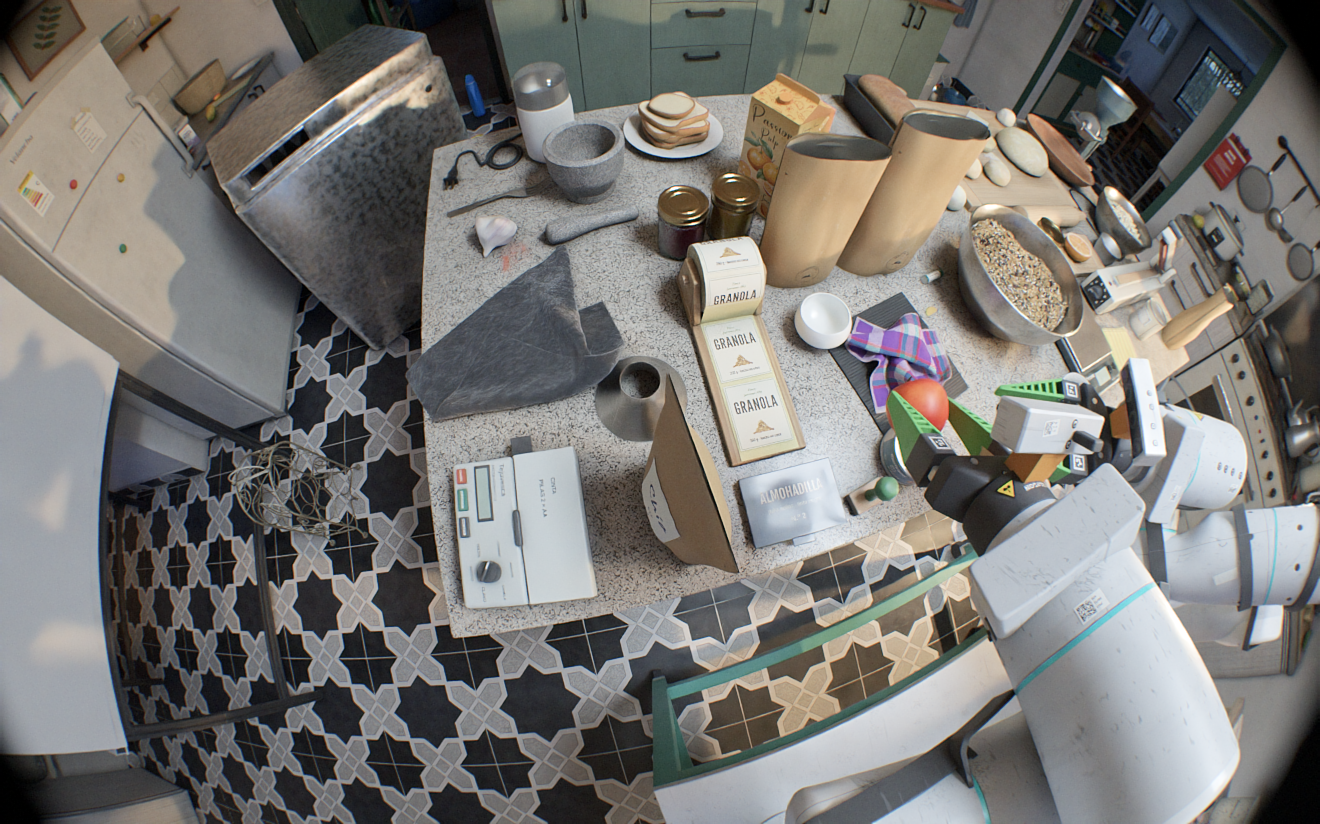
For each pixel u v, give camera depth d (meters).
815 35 1.652
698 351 0.589
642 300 0.625
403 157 1.092
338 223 1.056
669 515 0.368
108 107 0.415
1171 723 0.055
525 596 0.445
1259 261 0.623
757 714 1.155
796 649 1.050
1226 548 0.161
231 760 0.926
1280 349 0.515
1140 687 0.078
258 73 1.219
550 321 0.590
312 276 1.107
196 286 0.971
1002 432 0.194
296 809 0.897
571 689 1.191
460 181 0.730
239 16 1.006
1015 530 0.177
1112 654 0.099
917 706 0.508
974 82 2.267
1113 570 0.123
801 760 0.491
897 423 0.308
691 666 1.220
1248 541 0.135
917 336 0.551
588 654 1.234
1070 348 0.574
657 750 0.628
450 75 2.423
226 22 0.985
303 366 1.599
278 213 0.875
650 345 0.599
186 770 0.827
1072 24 1.215
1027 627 0.147
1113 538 0.121
